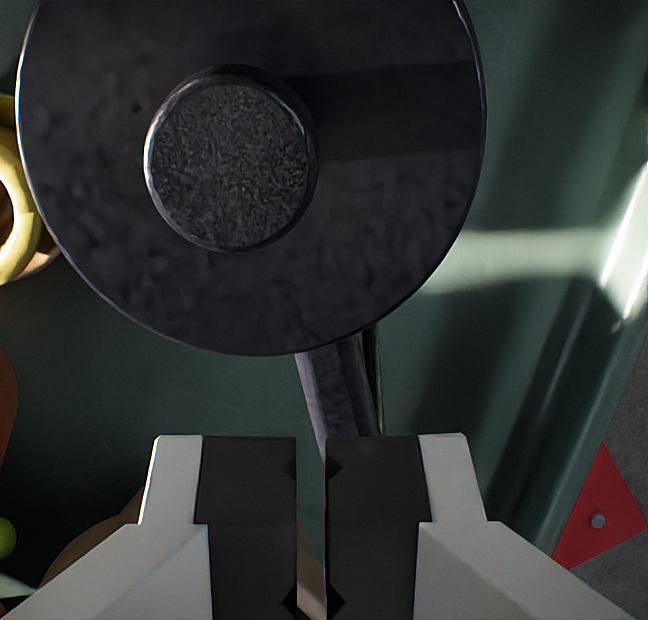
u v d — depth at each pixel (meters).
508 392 0.408
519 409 0.410
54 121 0.197
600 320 0.383
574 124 0.369
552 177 0.377
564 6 0.355
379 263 0.203
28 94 0.195
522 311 0.396
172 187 0.174
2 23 0.367
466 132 0.193
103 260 0.206
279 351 0.211
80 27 0.190
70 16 0.189
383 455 0.108
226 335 0.210
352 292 0.206
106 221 0.203
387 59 0.189
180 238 0.204
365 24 0.187
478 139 0.194
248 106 0.169
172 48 0.191
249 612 0.103
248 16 0.188
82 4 0.188
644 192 0.371
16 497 0.437
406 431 0.416
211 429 0.420
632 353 0.366
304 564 0.339
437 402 0.411
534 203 0.380
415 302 0.397
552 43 0.360
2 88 0.375
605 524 1.325
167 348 0.409
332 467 0.108
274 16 0.188
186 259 0.205
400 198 0.199
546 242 0.385
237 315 0.209
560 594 0.088
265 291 0.207
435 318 0.398
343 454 0.109
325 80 0.191
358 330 0.209
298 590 0.327
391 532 0.099
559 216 0.382
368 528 0.099
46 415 0.422
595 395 0.374
